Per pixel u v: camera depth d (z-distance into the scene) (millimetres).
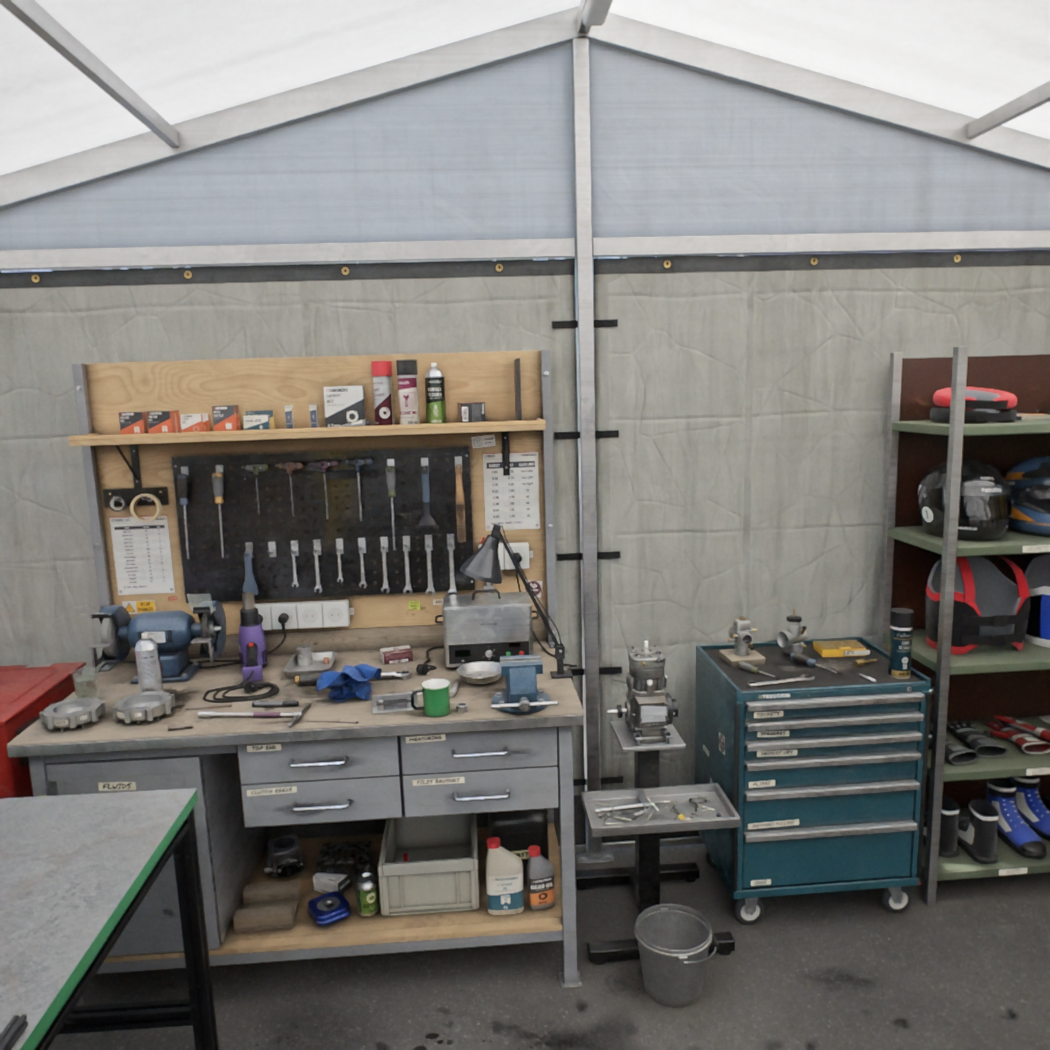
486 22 2628
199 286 2784
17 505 2871
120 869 1752
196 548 2840
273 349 2837
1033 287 2989
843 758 2611
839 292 2940
